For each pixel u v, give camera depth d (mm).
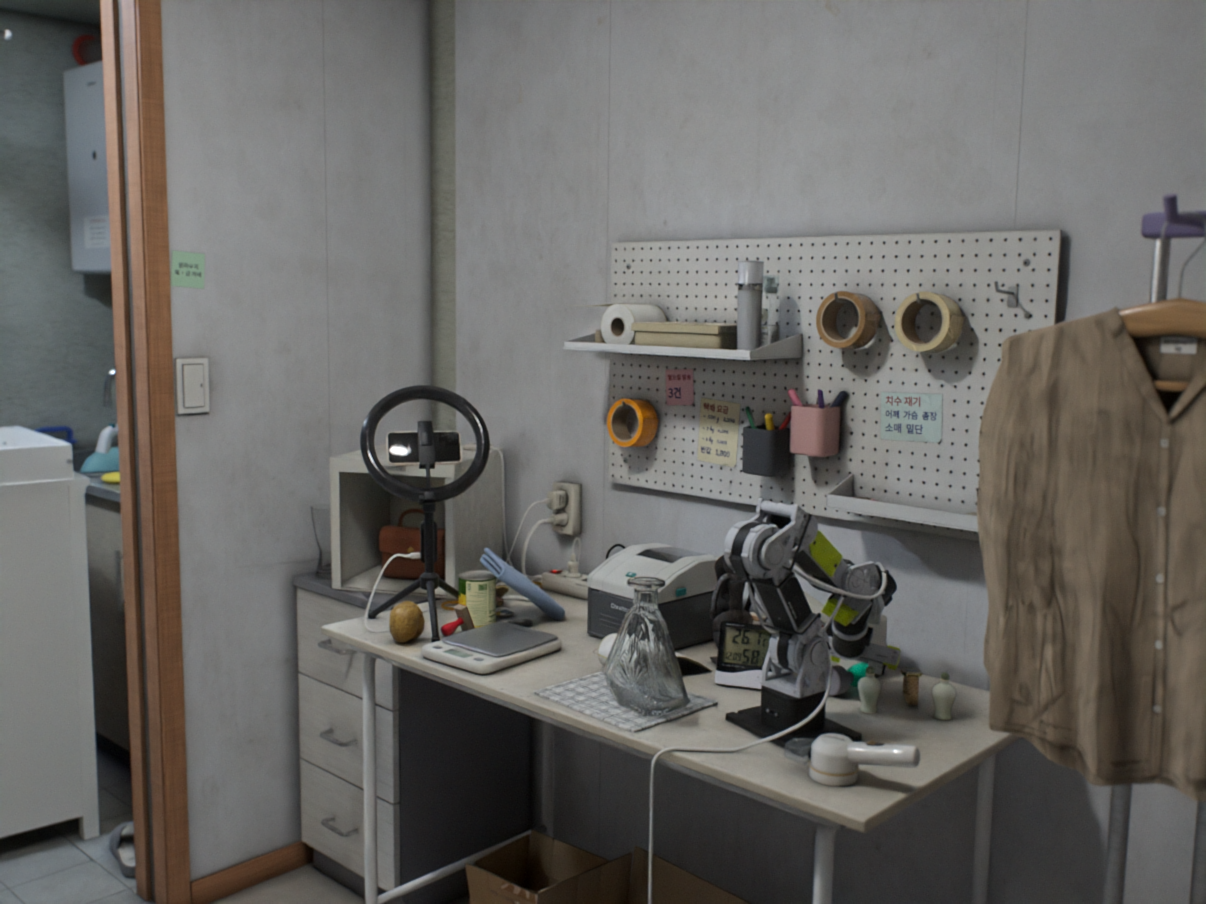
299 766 2858
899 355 2081
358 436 2888
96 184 3724
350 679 2641
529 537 2627
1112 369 1454
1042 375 1523
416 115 2920
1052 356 1511
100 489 3259
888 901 2216
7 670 2840
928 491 2065
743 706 1921
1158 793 1855
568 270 2660
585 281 2626
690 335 2209
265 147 2629
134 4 2384
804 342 2216
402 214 2918
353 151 2797
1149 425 1426
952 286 2001
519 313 2784
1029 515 1553
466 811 2724
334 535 2633
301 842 2873
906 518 2004
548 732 2722
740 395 2330
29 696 2880
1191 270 1757
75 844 2982
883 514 2034
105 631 3367
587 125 2581
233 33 2547
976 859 1993
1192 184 1746
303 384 2761
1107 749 1487
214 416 2604
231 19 2541
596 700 1927
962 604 2060
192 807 2659
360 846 2670
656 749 1746
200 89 2505
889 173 2087
